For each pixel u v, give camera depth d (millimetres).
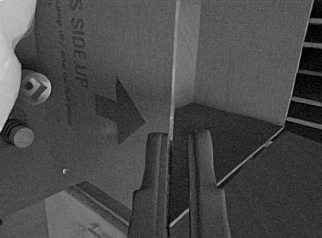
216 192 109
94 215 1083
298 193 307
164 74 186
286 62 423
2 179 304
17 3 78
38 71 301
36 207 1415
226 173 317
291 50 414
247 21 444
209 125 450
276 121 459
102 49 221
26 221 1393
